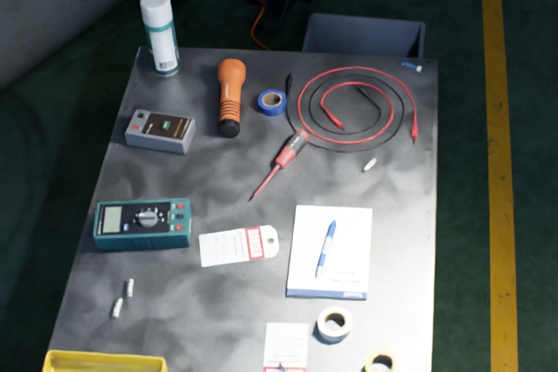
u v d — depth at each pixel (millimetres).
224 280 1855
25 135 3321
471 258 2899
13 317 2837
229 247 1903
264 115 2131
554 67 3414
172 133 2055
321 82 2190
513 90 3347
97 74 3501
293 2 3623
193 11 3701
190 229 1927
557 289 2809
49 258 2974
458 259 2899
